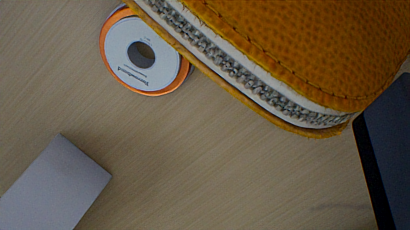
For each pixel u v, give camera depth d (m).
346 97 0.218
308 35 0.216
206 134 0.363
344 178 0.344
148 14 0.211
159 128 0.372
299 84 0.211
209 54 0.210
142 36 0.336
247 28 0.209
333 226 0.361
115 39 0.343
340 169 0.343
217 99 0.349
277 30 0.212
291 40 0.213
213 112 0.354
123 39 0.341
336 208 0.355
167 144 0.376
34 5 0.363
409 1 0.248
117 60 0.349
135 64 0.347
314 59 0.215
